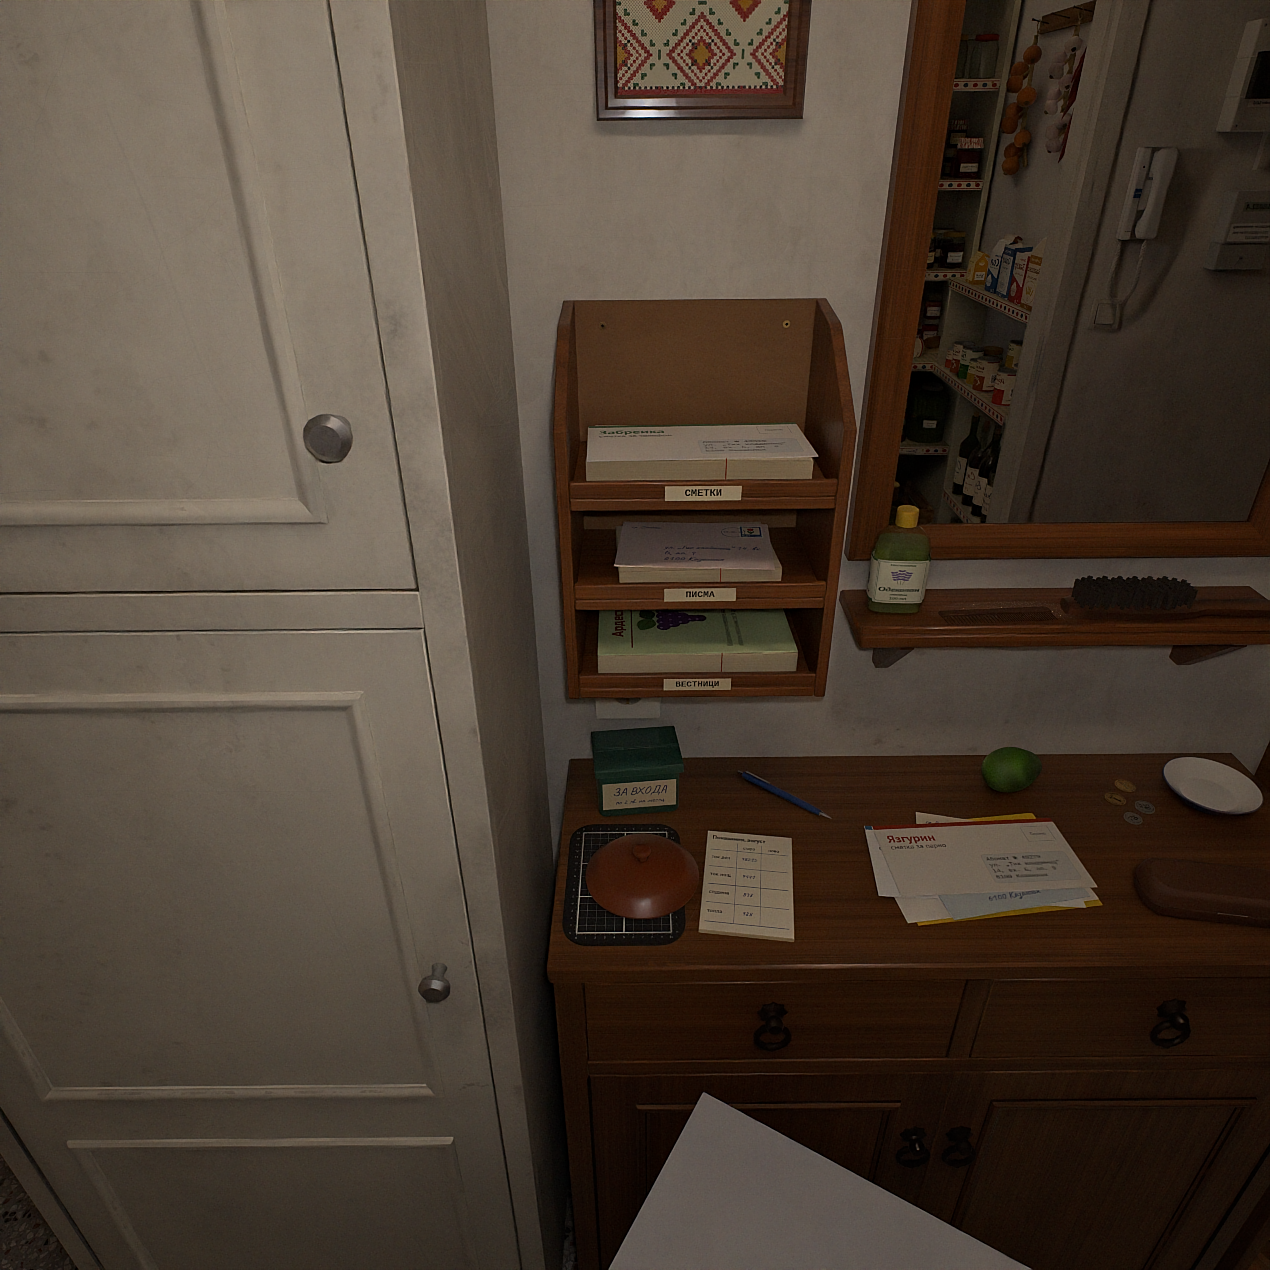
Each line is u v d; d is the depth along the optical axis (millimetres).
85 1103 913
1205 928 904
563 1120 1357
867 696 1120
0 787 697
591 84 782
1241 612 965
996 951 880
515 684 873
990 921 914
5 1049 867
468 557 637
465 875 747
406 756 683
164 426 549
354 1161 971
